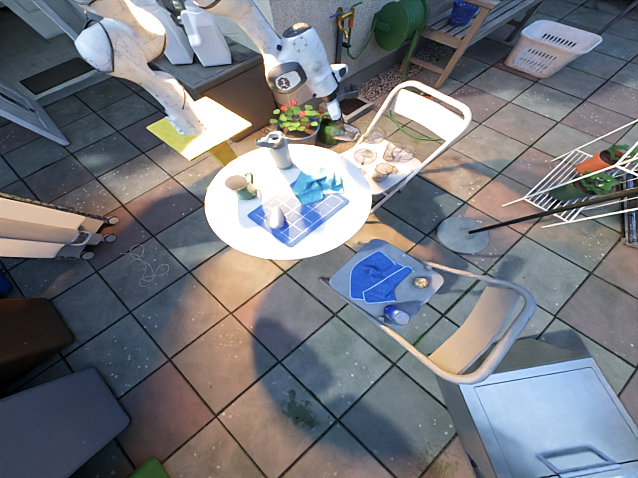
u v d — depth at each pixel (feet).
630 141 5.209
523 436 2.572
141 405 3.534
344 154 3.558
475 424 2.633
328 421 3.370
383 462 3.168
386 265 2.794
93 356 3.834
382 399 3.453
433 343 3.728
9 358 3.019
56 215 3.509
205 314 4.036
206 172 5.290
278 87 1.827
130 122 6.040
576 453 2.499
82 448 2.744
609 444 2.519
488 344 1.680
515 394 2.727
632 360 3.539
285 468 3.179
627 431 2.557
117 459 3.284
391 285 2.692
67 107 6.369
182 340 3.881
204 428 3.393
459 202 4.744
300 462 3.198
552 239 4.359
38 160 5.627
